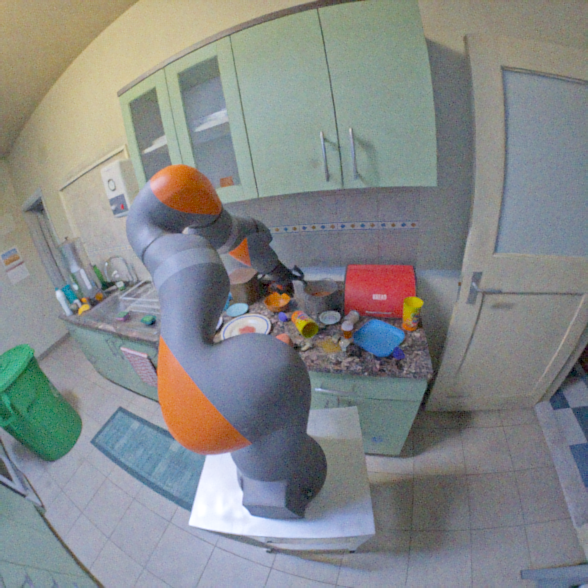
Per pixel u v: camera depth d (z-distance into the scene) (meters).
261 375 0.304
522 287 0.837
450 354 1.134
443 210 0.981
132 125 0.860
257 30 0.560
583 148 0.475
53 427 1.221
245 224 0.713
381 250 1.168
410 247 1.113
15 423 0.957
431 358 1.417
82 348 1.803
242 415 0.281
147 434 1.518
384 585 0.586
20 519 0.522
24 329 2.253
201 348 0.318
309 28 0.526
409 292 0.995
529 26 0.405
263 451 0.384
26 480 0.975
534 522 0.567
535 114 0.511
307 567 0.729
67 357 2.482
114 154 1.295
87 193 1.556
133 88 0.758
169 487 1.152
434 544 0.695
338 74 0.594
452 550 0.636
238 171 0.865
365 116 0.645
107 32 0.833
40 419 1.132
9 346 2.010
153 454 1.366
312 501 0.447
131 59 0.931
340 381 0.903
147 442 1.454
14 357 1.160
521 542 0.521
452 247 1.050
